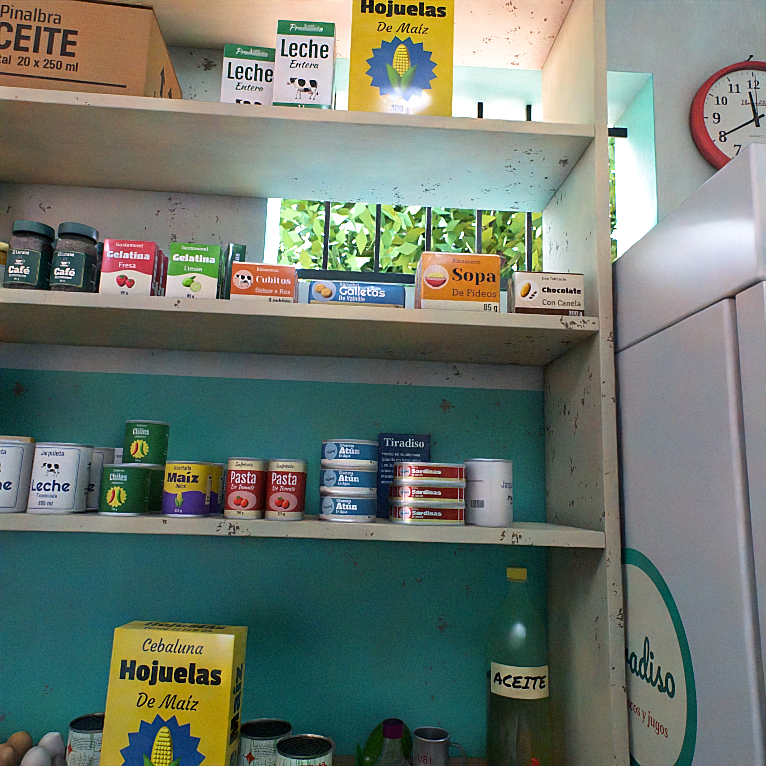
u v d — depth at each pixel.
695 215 0.767
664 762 0.790
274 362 1.214
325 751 0.846
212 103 0.995
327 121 1.001
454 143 1.049
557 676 1.089
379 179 1.177
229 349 1.182
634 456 0.900
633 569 0.889
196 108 0.992
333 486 0.922
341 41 1.283
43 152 1.130
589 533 0.908
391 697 1.121
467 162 1.107
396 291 0.973
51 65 1.021
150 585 1.132
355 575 1.153
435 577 1.160
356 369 1.219
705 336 0.732
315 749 0.851
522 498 1.193
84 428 1.176
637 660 0.868
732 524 0.668
